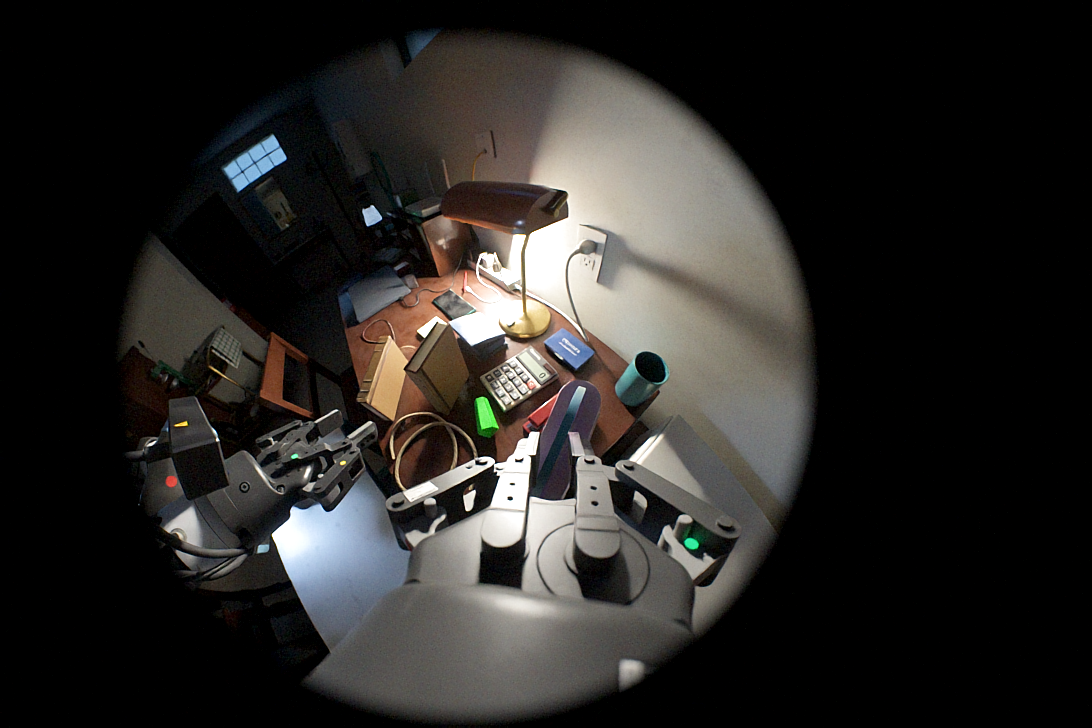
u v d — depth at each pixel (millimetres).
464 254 757
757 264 126
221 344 991
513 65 174
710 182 123
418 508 78
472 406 470
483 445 419
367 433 211
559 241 436
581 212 335
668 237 224
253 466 116
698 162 119
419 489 87
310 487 139
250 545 92
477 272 687
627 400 375
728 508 195
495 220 258
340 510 442
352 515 431
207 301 943
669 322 307
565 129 227
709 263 188
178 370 1002
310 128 1398
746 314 169
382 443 467
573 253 357
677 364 330
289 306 2927
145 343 703
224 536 78
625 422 372
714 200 133
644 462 291
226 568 65
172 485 89
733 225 130
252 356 1381
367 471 490
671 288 269
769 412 171
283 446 163
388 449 456
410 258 944
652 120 124
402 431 473
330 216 2391
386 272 879
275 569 906
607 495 60
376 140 796
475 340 474
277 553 973
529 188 220
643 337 382
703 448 264
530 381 453
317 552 387
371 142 860
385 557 369
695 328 262
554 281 542
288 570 362
